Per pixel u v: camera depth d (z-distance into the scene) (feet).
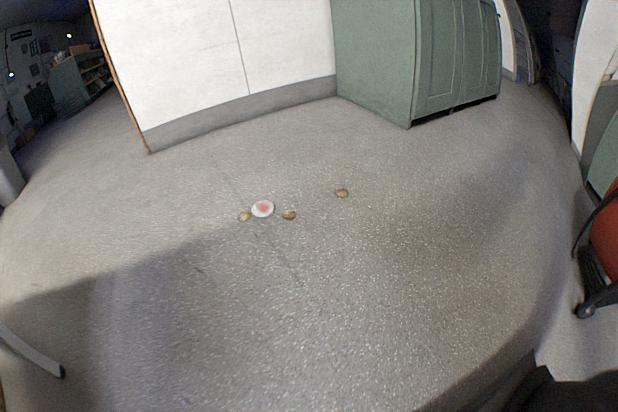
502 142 1.958
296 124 3.003
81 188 2.902
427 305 1.056
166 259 1.693
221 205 2.060
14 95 8.589
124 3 1.933
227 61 2.828
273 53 2.949
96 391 0.872
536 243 0.923
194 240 1.799
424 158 2.031
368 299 1.196
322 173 2.143
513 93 3.195
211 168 2.555
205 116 3.161
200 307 1.352
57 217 2.459
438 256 1.263
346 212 1.735
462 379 0.613
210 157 2.746
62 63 8.012
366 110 3.024
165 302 1.406
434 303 1.048
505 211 1.301
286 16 2.677
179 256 1.698
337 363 0.965
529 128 2.053
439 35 1.771
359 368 0.914
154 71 2.582
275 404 0.854
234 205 2.030
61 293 1.517
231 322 1.251
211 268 1.573
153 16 2.175
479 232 1.275
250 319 1.249
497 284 0.936
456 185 1.673
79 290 1.538
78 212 2.435
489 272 1.028
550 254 0.709
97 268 1.709
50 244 2.058
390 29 2.007
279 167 2.335
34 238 2.207
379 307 1.141
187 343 1.173
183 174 2.576
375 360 0.923
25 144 8.978
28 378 0.651
